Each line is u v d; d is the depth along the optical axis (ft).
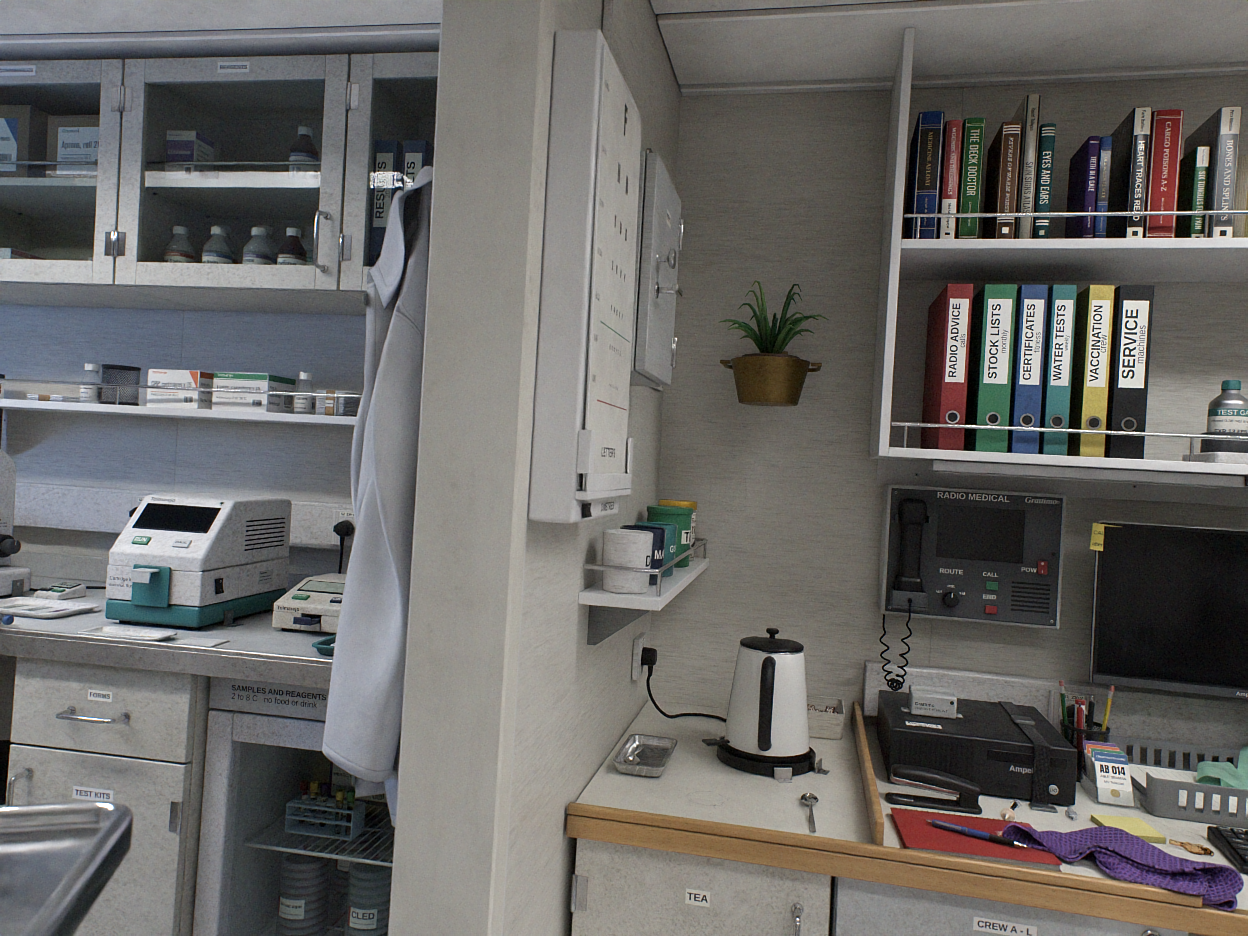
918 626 6.377
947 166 5.621
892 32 5.638
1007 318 5.489
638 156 4.349
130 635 5.577
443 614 3.426
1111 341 5.463
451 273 3.438
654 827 4.417
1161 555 5.552
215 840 5.374
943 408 5.556
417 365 3.818
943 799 4.963
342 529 6.916
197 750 5.370
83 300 7.347
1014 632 6.252
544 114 3.463
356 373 7.260
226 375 6.882
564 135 3.605
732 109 6.686
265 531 6.452
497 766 3.375
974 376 5.705
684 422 6.726
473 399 3.414
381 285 4.112
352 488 4.249
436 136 3.457
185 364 7.566
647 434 6.192
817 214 6.553
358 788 4.084
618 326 4.079
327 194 6.179
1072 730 5.720
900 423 5.547
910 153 6.096
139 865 5.329
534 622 3.830
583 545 4.593
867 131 6.492
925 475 6.336
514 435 3.379
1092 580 6.159
